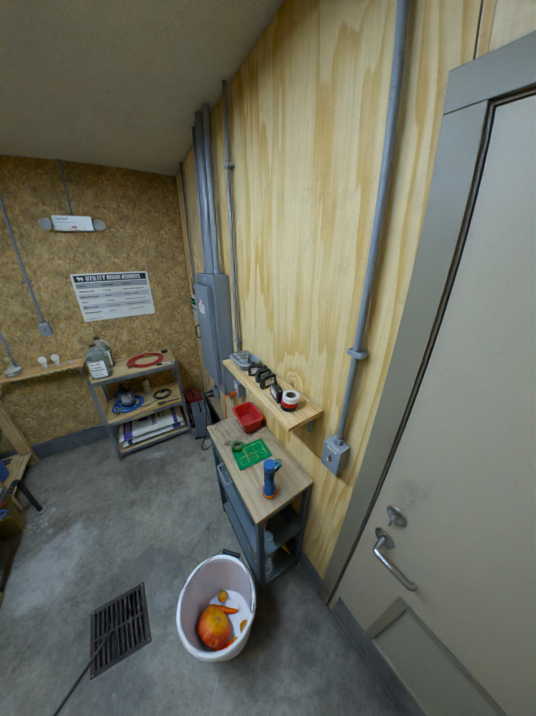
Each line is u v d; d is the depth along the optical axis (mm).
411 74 329
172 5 493
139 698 727
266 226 809
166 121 1038
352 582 818
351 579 820
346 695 752
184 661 851
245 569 938
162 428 2130
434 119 323
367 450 601
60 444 1943
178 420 2171
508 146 262
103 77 724
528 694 331
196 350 2465
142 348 2117
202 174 1086
